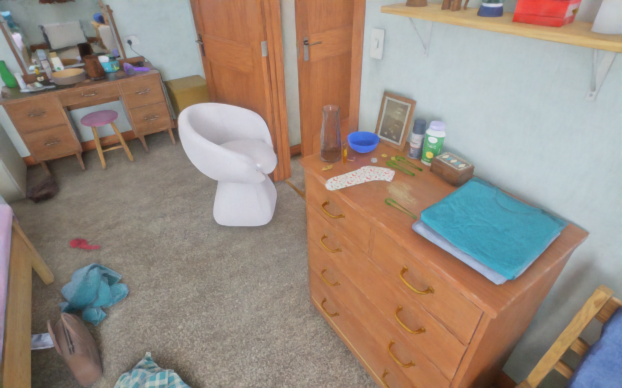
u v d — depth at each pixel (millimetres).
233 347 1672
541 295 1070
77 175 3001
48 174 2917
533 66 957
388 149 1379
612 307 850
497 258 829
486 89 1093
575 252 1034
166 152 3297
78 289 1836
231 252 2194
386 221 1024
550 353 1000
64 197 2737
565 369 979
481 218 954
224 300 1897
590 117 886
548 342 1221
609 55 807
